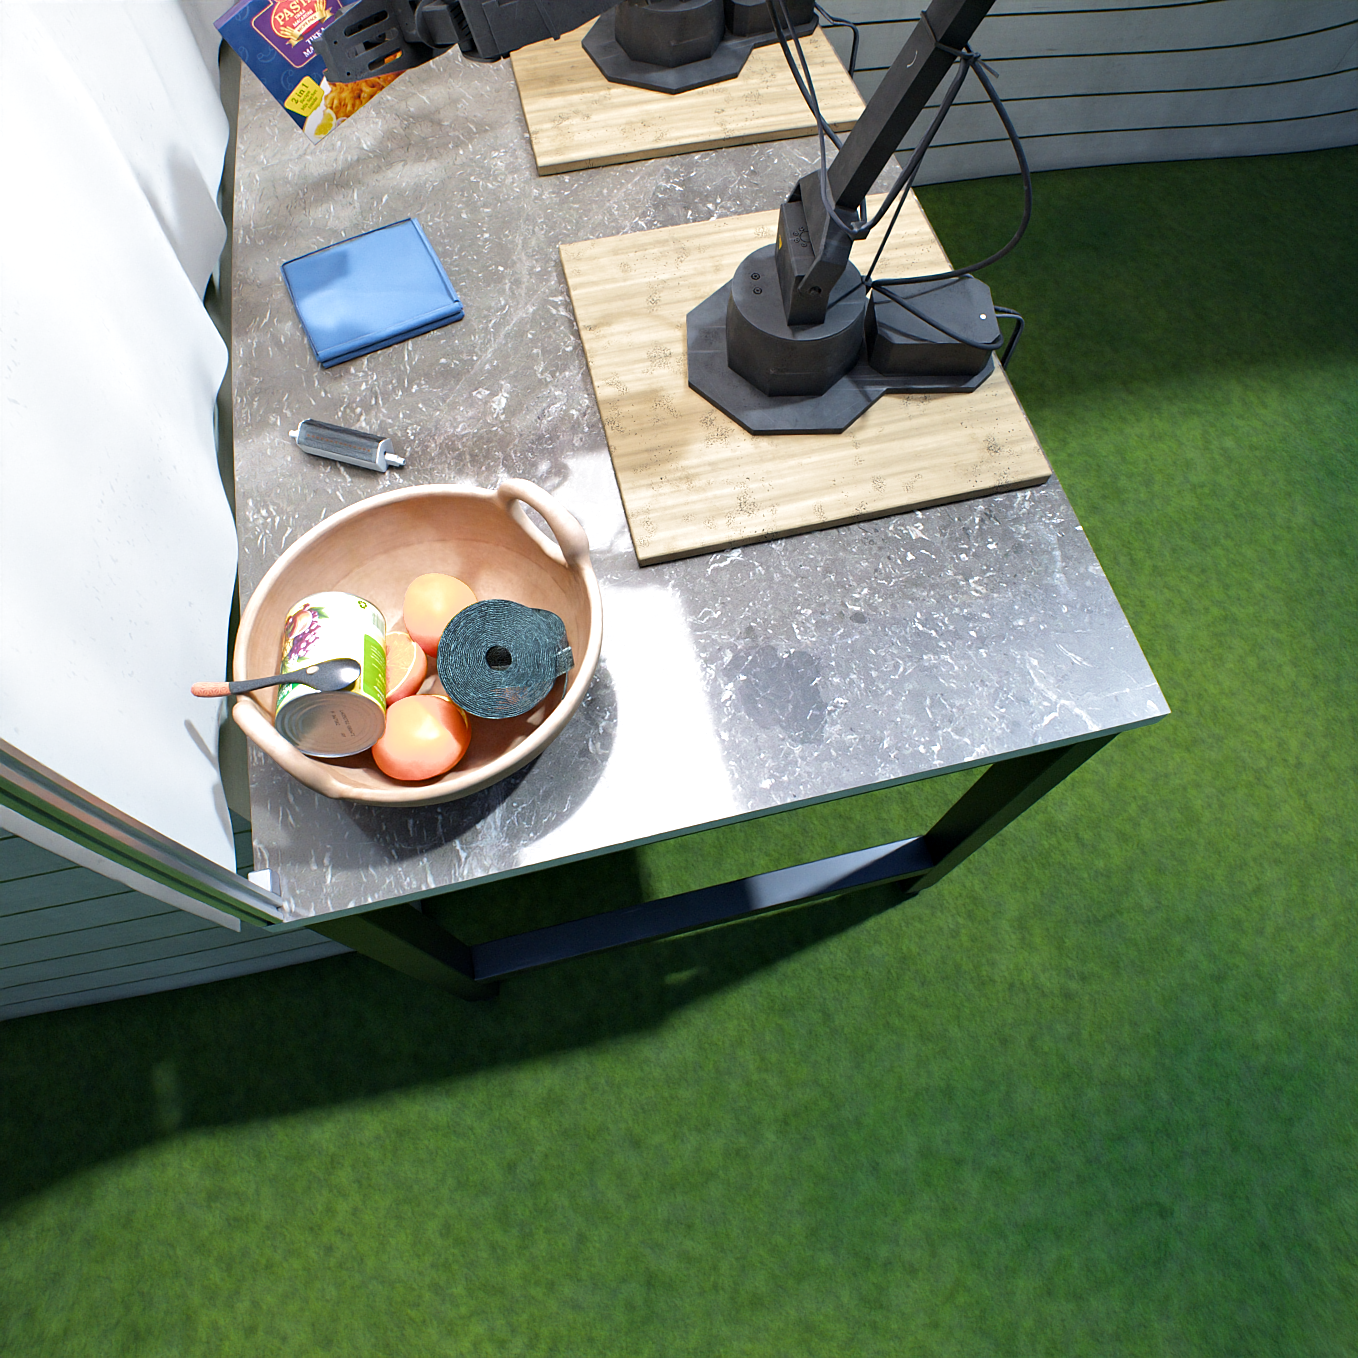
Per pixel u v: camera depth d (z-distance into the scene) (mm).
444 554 814
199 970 1374
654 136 1083
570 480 899
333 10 756
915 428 910
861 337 897
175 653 721
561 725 692
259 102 1143
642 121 1095
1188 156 2311
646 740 789
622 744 787
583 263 996
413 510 780
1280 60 2085
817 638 831
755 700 805
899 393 926
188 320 872
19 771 422
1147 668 823
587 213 1049
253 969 1444
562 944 1279
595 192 1064
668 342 951
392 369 953
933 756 786
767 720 798
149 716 662
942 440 904
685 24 1080
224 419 1050
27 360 547
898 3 1788
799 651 826
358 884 736
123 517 664
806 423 900
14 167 564
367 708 685
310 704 669
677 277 989
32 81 627
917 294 910
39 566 542
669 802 767
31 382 551
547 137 1081
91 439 624
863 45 1864
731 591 850
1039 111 2103
